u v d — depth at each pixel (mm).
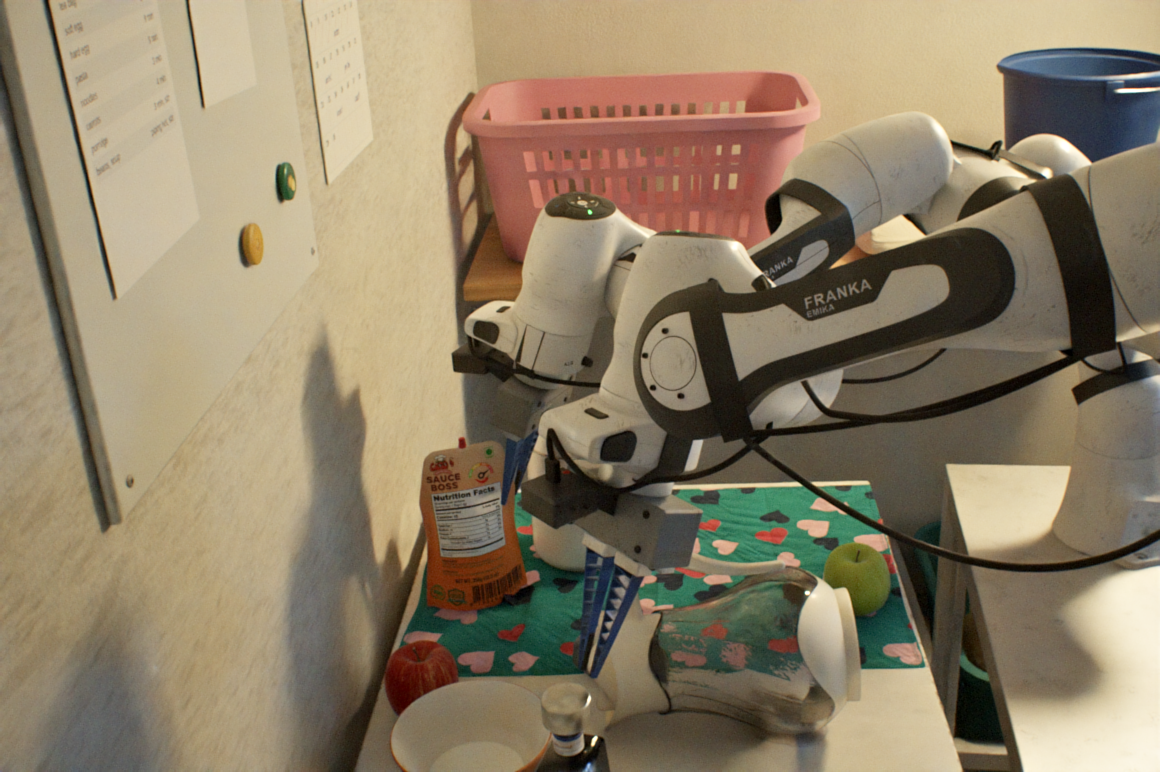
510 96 2211
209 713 898
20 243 652
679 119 1885
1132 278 730
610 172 1948
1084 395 1639
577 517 935
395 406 1532
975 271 745
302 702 1121
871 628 1384
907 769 1180
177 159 834
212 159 905
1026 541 1718
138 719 780
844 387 2500
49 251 674
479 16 2231
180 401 834
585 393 2522
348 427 1306
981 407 2510
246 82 975
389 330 1510
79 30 698
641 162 2251
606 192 2268
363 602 1350
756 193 1960
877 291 768
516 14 2228
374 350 1430
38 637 660
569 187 2352
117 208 740
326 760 1193
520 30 2238
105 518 741
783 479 2588
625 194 2268
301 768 1113
